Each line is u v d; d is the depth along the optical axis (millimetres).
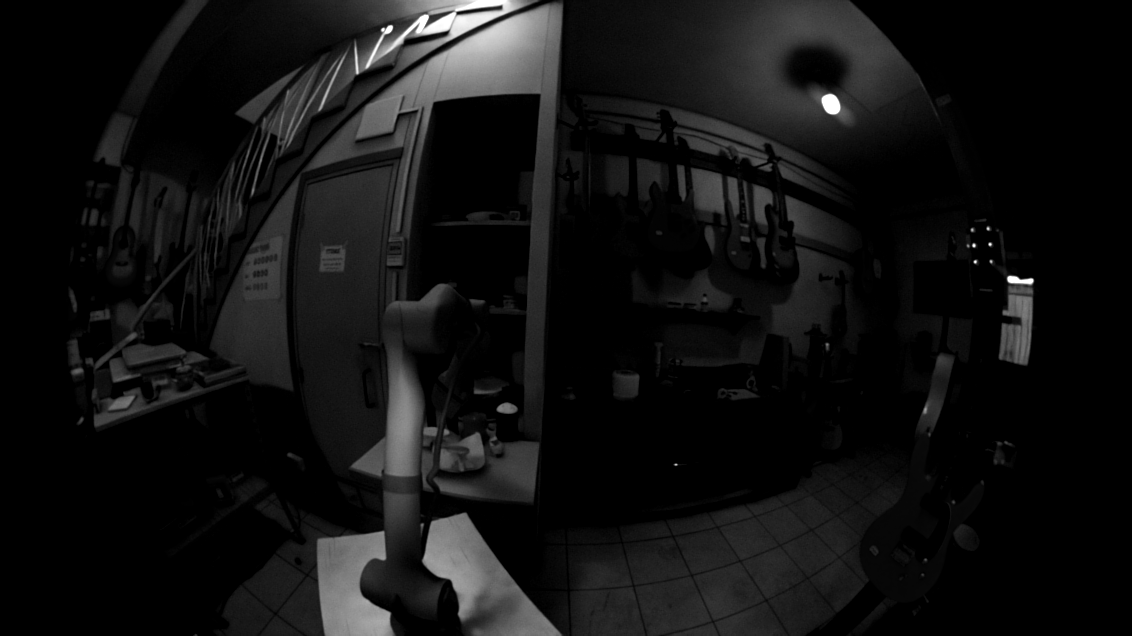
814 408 1384
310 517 915
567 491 1402
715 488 1408
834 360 1777
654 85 1409
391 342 284
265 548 539
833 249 1669
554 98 798
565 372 1422
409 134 809
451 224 943
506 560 620
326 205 828
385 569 196
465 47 769
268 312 868
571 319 1000
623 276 1729
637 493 1476
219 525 297
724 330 1756
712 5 607
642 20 851
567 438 1528
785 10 415
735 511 1259
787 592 539
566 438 1527
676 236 1396
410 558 209
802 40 540
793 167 1631
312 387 892
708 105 1479
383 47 1529
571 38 1065
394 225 840
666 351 1769
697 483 1441
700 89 1329
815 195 1629
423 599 180
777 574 675
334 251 844
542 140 815
